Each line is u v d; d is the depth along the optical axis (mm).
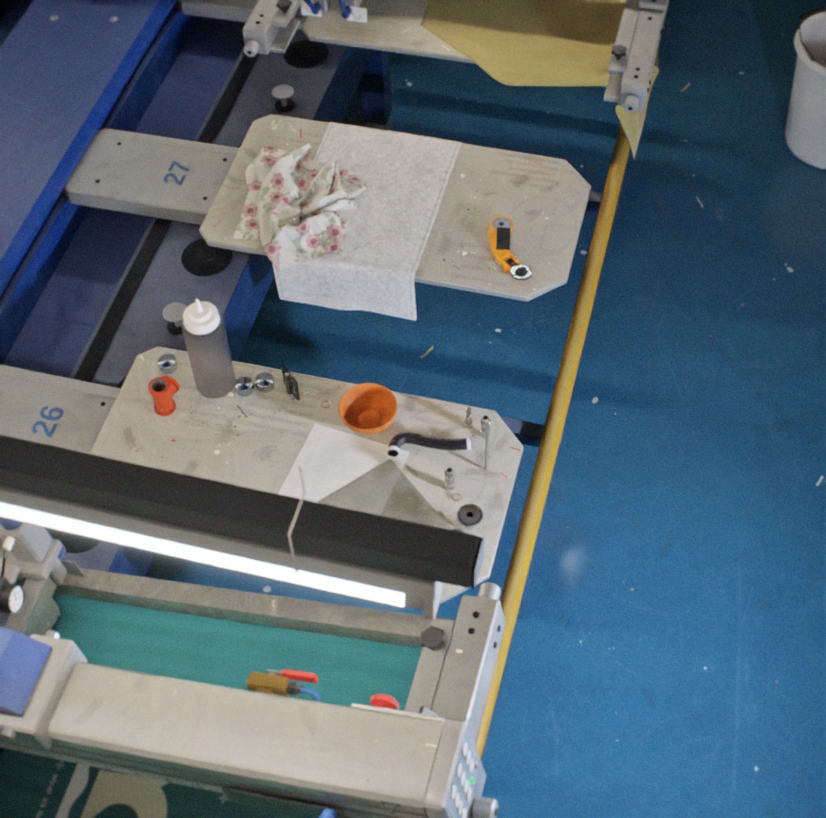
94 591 2366
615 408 3893
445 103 4707
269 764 1797
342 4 3341
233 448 2790
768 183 4428
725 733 3286
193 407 2857
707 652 3421
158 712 1881
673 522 3657
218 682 2238
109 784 2155
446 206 3190
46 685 1909
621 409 3890
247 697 1869
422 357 4027
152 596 2327
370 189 3229
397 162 3283
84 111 3411
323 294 3175
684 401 3901
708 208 4365
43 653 1931
